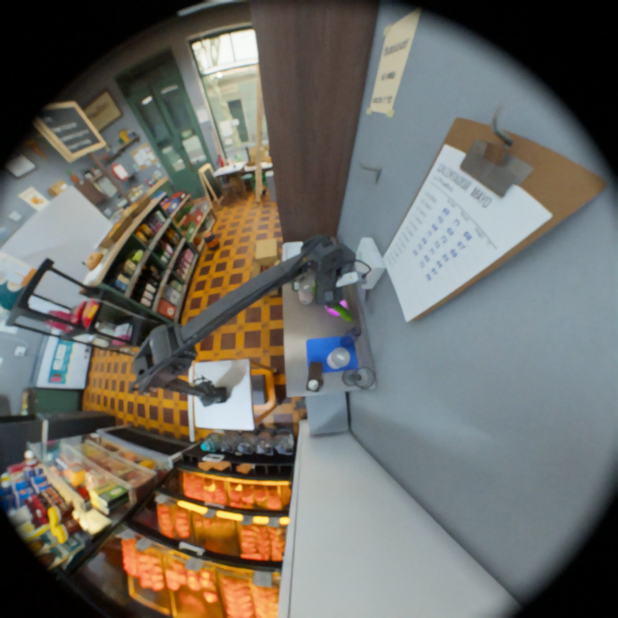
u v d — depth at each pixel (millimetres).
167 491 490
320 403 905
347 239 669
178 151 1474
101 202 1225
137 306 963
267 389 1172
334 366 547
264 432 1109
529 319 75
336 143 333
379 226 375
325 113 227
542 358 61
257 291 252
